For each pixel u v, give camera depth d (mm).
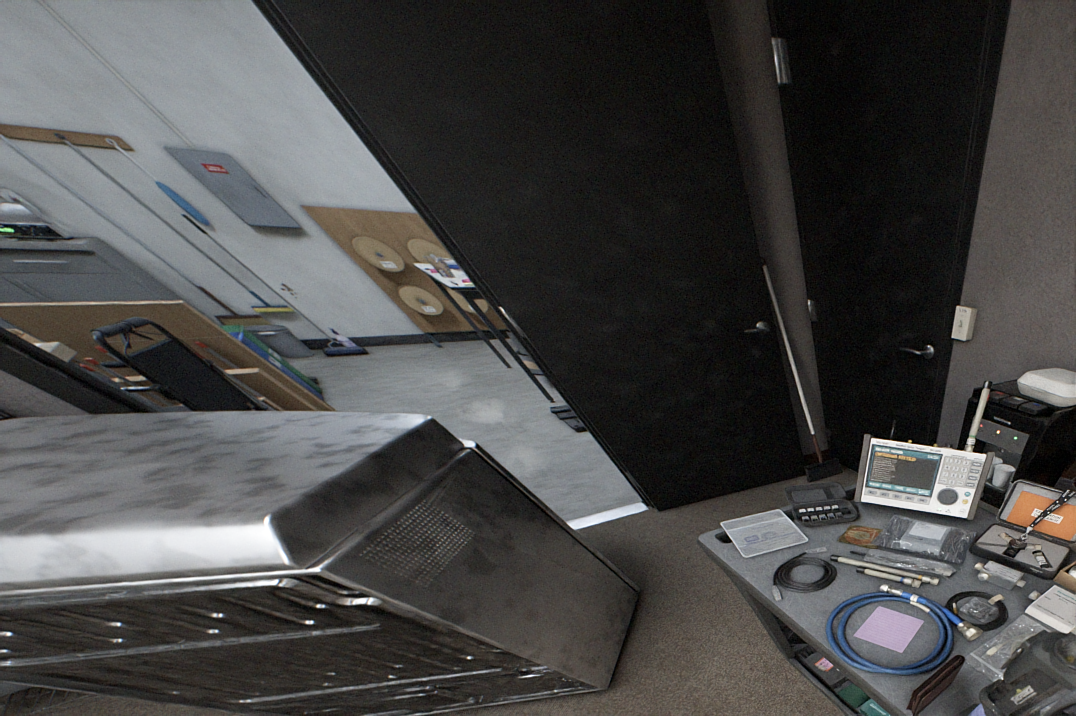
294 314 3490
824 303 1798
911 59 1027
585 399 1533
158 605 627
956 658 499
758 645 1501
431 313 3847
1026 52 888
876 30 1036
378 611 742
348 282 3543
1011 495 828
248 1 2574
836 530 856
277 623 717
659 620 1558
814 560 762
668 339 1541
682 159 1210
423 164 973
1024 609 713
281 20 799
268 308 3353
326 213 3231
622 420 1665
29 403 916
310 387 2830
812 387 2220
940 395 1696
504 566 973
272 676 861
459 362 3703
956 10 915
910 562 792
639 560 1814
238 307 3304
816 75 1202
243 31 2624
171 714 1164
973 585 753
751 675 1401
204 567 577
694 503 2199
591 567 1325
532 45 938
